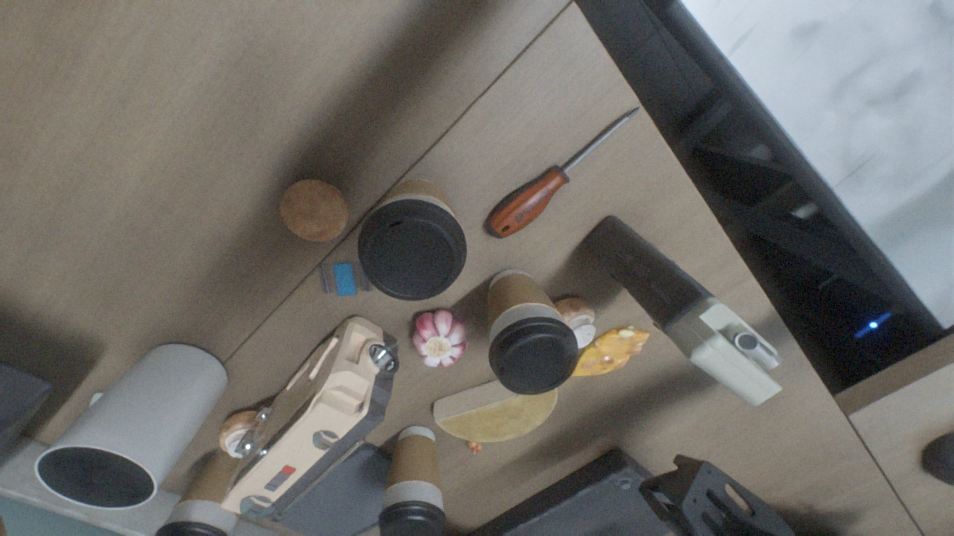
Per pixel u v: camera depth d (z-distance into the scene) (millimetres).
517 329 248
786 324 807
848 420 487
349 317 353
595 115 280
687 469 274
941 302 443
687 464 277
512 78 265
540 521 492
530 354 250
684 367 414
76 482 289
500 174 297
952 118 337
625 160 298
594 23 989
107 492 297
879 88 320
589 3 967
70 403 382
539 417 396
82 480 292
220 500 361
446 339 327
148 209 292
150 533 421
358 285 337
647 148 295
